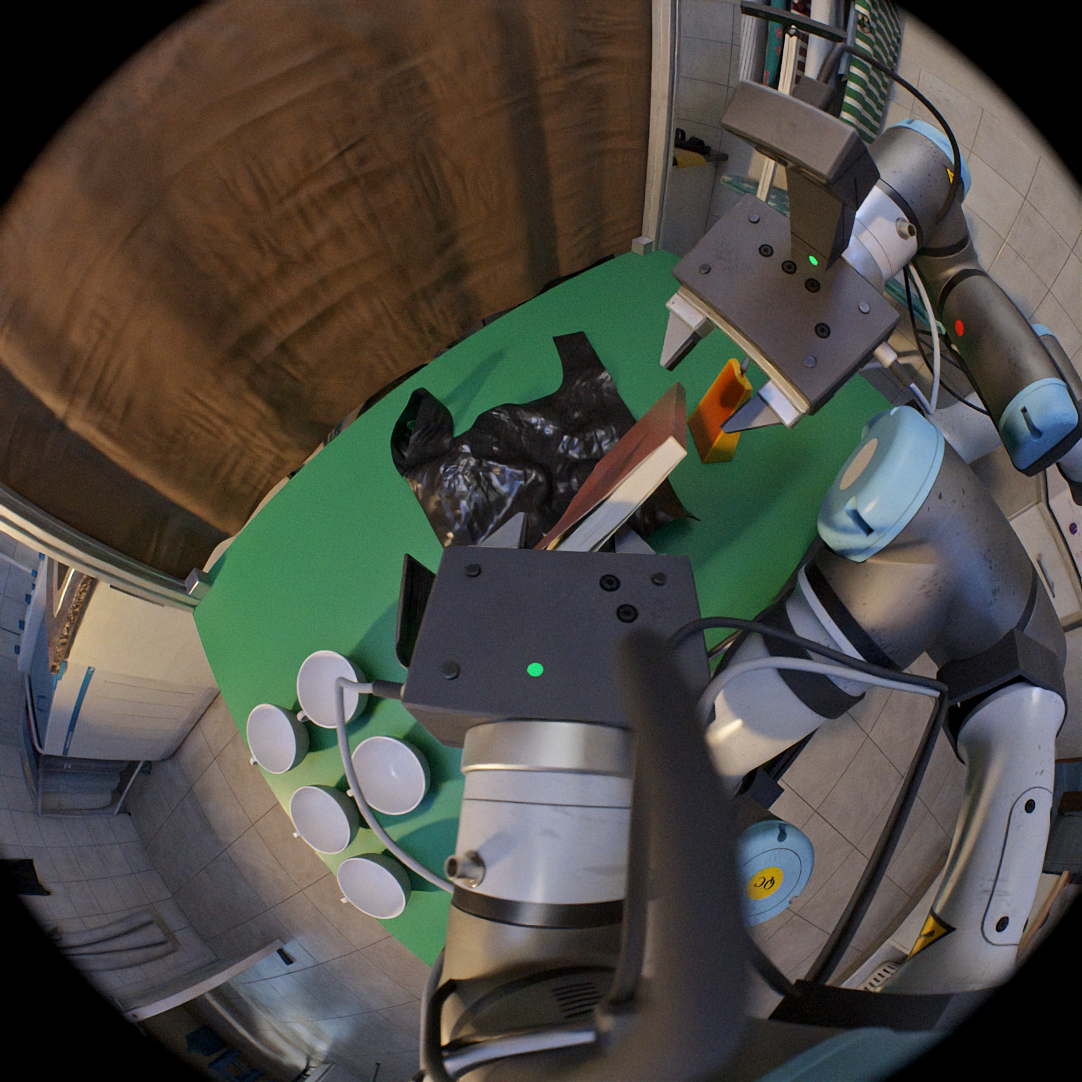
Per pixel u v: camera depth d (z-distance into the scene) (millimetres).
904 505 93
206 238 217
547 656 127
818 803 868
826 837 809
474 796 102
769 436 538
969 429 205
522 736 106
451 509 494
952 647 91
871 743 910
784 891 151
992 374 90
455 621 137
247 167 182
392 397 613
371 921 796
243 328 348
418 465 520
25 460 126
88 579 356
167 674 697
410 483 510
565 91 315
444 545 493
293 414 507
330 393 548
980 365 99
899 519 95
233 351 354
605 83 323
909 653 102
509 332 648
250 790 979
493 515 501
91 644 418
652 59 273
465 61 204
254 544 534
